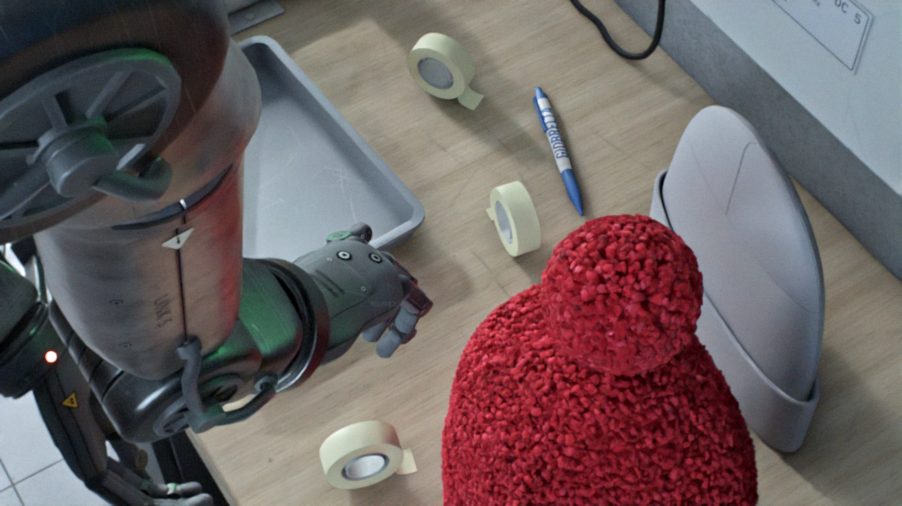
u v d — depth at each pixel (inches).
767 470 39.75
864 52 29.13
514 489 32.17
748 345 38.79
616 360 28.72
